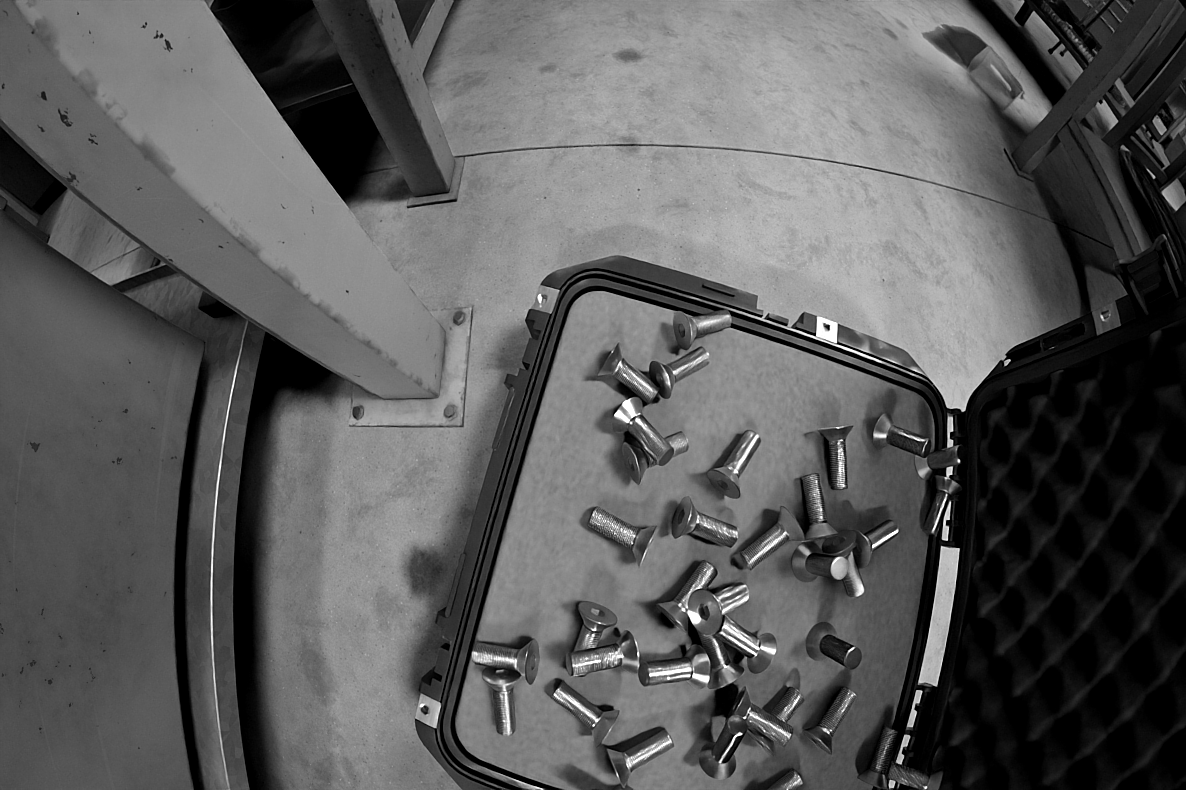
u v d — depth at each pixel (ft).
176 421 0.830
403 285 1.124
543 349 1.079
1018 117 2.126
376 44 0.988
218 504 0.838
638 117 1.859
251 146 0.482
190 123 0.346
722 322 1.043
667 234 1.639
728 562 0.918
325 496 1.348
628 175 1.738
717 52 2.056
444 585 1.262
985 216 1.720
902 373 1.050
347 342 0.914
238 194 0.473
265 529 1.304
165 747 0.512
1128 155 1.079
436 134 1.502
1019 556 0.671
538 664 0.849
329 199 0.732
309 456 1.393
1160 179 1.494
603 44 2.077
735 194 1.704
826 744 0.687
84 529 0.466
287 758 1.022
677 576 0.913
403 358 1.132
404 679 1.159
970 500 0.858
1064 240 1.710
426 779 1.045
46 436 0.382
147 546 0.668
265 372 1.504
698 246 1.620
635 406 0.952
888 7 2.497
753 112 1.881
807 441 0.997
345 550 1.291
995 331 1.498
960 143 1.910
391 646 1.194
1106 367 0.496
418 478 1.369
